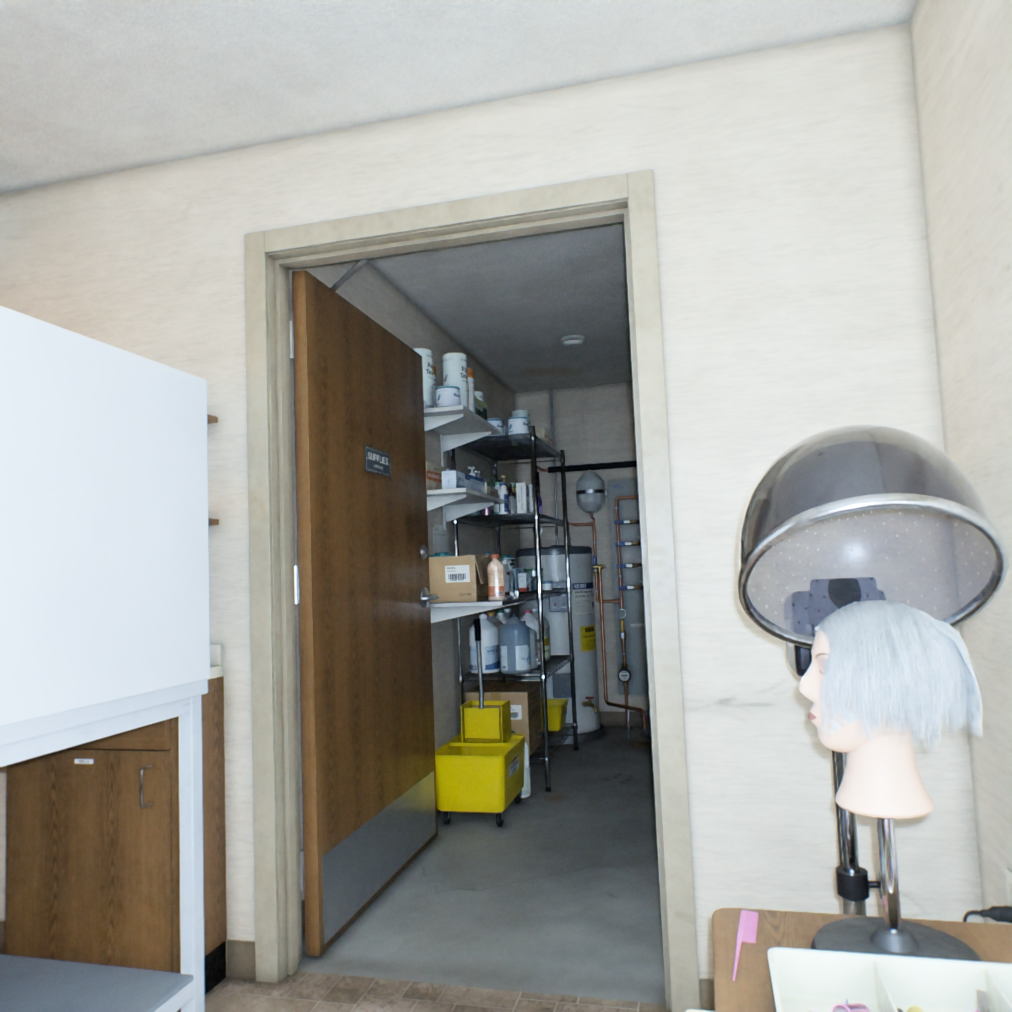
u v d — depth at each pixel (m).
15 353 1.367
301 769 2.482
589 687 5.044
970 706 1.022
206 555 1.848
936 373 1.850
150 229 2.414
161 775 2.000
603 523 5.521
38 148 2.310
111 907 2.011
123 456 1.605
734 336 1.968
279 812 2.195
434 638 3.764
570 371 5.175
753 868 1.878
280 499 2.289
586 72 2.058
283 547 2.277
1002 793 1.593
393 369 3.090
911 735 0.979
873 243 1.903
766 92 1.988
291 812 2.231
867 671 0.995
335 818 2.407
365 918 2.528
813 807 1.854
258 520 2.246
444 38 1.905
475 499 3.742
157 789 2.000
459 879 2.818
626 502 5.473
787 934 1.127
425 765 3.182
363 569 2.710
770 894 1.865
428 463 3.466
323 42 1.902
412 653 3.113
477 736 3.628
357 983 2.125
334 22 1.835
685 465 1.977
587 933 2.362
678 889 1.905
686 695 1.941
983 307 1.541
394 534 3.002
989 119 1.457
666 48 1.975
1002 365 1.464
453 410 3.418
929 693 0.984
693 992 1.882
